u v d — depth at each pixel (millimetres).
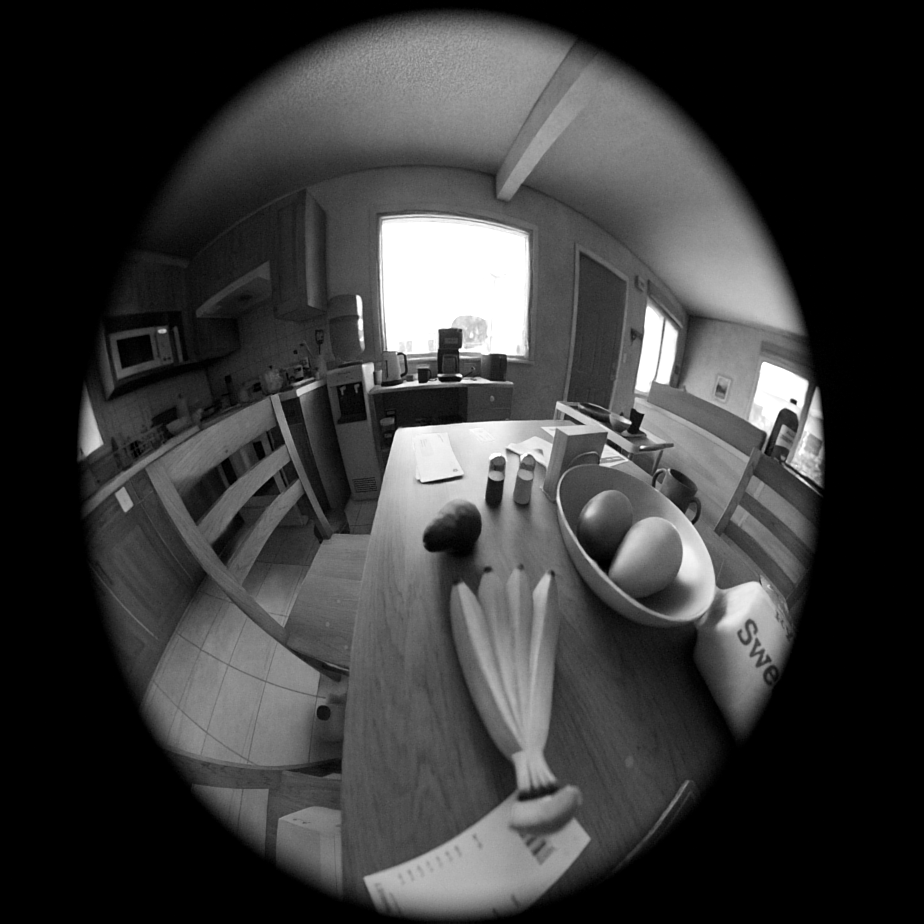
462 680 140
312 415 1022
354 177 682
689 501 192
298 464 509
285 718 333
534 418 1861
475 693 114
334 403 1183
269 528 374
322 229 796
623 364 1734
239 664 399
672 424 573
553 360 1620
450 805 53
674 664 83
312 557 1038
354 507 1471
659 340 1642
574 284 1291
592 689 108
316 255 816
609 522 197
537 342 1527
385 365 1197
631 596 144
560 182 721
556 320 1450
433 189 851
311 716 383
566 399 1810
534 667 116
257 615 258
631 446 534
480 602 169
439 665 152
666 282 1183
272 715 316
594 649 139
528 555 259
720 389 1175
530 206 958
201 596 532
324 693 474
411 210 908
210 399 1010
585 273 1249
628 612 112
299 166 419
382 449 1394
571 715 96
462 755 86
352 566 553
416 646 167
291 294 790
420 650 164
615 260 1165
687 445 497
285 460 458
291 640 326
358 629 174
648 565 136
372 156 578
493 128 428
